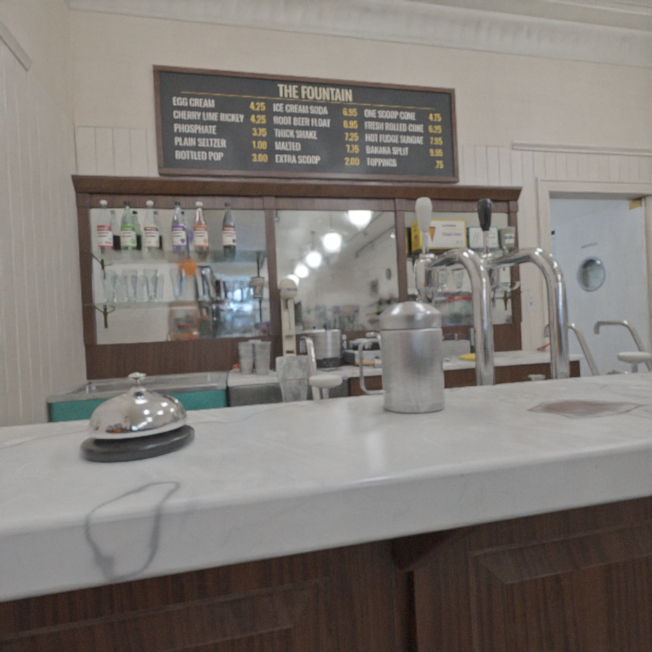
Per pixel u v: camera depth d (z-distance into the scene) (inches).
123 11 96.09
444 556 18.99
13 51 68.22
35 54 76.80
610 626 20.91
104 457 11.82
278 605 17.63
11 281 64.81
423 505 10.02
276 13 102.43
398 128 109.67
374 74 109.39
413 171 110.47
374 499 9.77
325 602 18.07
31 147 73.49
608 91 124.85
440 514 10.11
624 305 137.19
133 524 8.66
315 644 17.98
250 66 102.66
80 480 10.54
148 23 97.77
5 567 8.17
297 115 104.05
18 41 68.48
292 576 17.54
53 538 8.35
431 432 13.50
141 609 16.29
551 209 170.86
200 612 17.02
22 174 69.90
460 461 10.57
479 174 115.63
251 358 89.42
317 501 9.48
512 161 117.84
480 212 34.85
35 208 73.85
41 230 75.71
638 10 112.57
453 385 90.66
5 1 67.17
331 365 93.73
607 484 11.13
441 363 16.88
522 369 93.93
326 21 105.34
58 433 16.03
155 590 16.40
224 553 9.04
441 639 18.93
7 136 65.79
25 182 70.77
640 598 21.30
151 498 9.15
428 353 16.37
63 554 8.39
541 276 119.04
